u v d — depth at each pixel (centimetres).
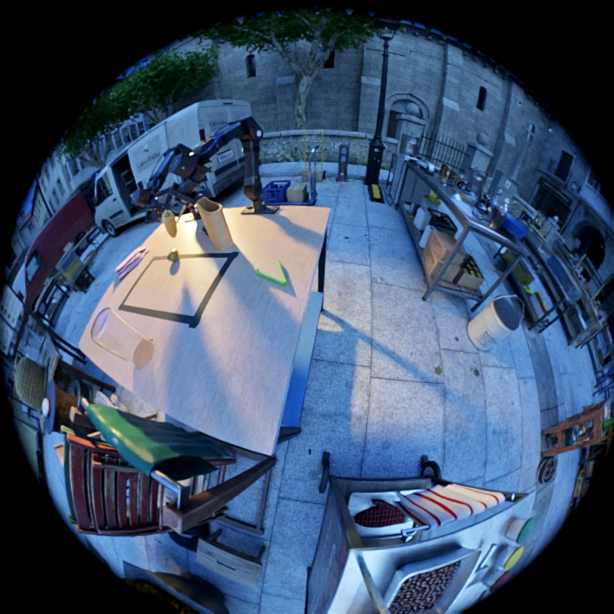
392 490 66.9
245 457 89.3
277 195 205.5
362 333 135.6
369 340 132.7
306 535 66.1
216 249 60.7
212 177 198.6
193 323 45.4
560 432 48.8
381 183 322.9
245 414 34.4
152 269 59.4
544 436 70.9
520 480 58.0
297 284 51.9
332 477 74.9
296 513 74.6
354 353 127.7
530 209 257.6
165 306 48.7
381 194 264.0
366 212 235.9
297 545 61.6
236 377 38.3
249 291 50.7
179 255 62.4
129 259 61.2
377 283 161.3
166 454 27.8
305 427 103.0
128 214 225.8
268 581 40.5
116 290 54.9
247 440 31.7
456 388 111.5
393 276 166.5
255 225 69.9
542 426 77.6
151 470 20.6
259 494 80.0
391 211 242.9
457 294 135.3
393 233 207.4
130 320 46.1
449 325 139.3
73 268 131.8
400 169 204.6
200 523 47.4
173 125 106.3
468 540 12.9
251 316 46.4
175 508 16.8
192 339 42.9
